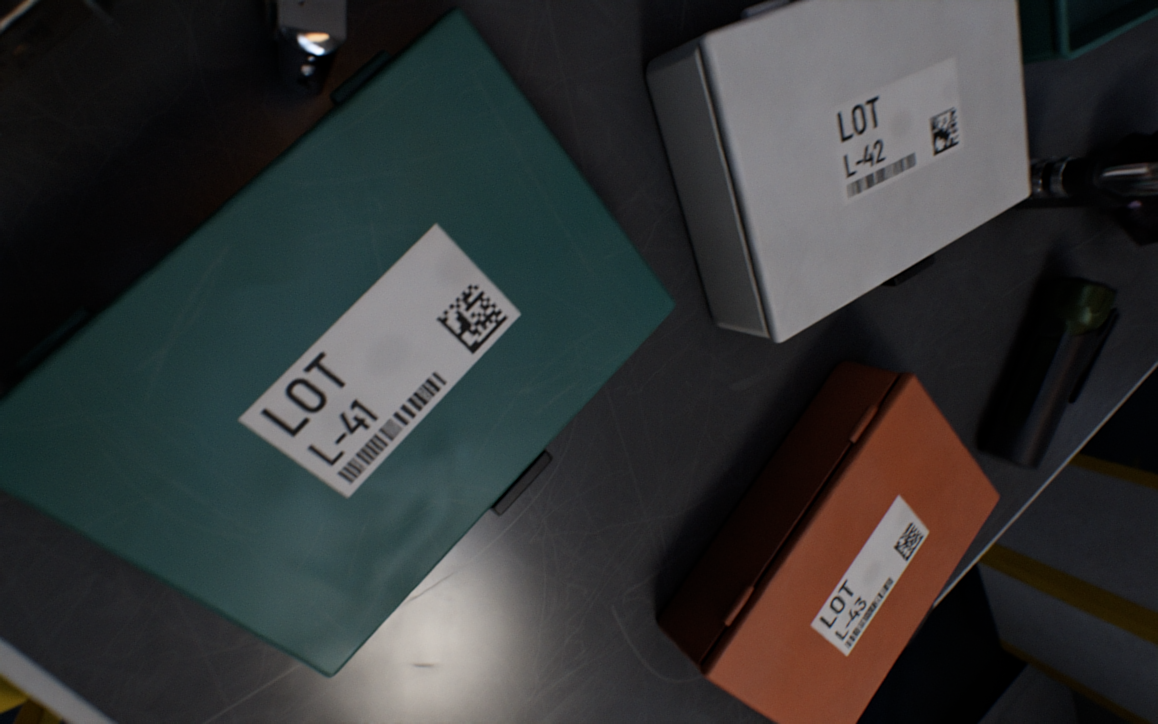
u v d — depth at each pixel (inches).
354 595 8.59
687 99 10.33
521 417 9.19
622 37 10.81
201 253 7.02
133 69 7.98
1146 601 60.57
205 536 7.61
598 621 13.09
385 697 11.26
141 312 6.88
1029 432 16.84
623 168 11.30
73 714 9.25
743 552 13.19
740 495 14.20
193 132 8.38
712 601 12.97
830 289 11.46
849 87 10.72
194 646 9.66
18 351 8.02
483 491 9.15
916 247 12.27
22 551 8.46
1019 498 19.59
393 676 11.25
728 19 11.66
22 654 8.69
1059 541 69.40
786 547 12.54
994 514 19.13
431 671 11.57
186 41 8.16
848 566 13.29
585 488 12.29
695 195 11.34
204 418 7.36
